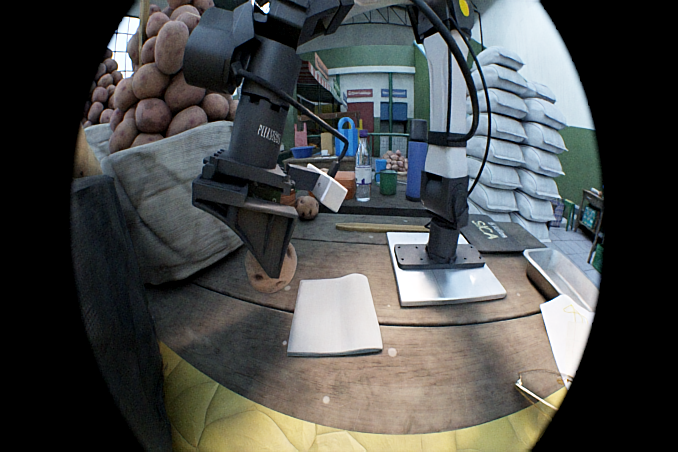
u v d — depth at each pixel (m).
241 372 0.184
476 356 0.178
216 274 0.349
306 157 2.484
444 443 0.108
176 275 0.289
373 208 0.669
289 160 2.380
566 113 1.944
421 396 0.156
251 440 0.120
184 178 0.269
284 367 0.197
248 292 0.309
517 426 0.087
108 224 0.094
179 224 0.275
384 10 7.961
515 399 0.113
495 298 0.247
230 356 0.200
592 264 1.004
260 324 0.251
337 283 0.317
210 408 0.137
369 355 0.209
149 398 0.088
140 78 0.178
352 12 0.172
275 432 0.131
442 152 0.260
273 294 0.307
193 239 0.304
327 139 2.525
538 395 0.099
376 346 0.213
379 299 0.291
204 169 0.136
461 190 0.266
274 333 0.239
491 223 0.465
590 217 1.411
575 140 1.813
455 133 0.240
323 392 0.172
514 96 1.316
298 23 0.130
